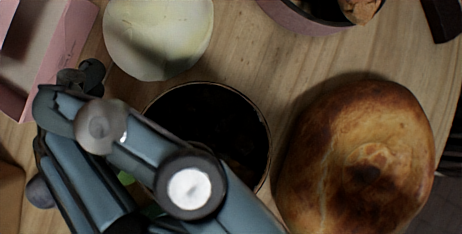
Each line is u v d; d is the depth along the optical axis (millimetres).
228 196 79
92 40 342
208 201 80
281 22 263
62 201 119
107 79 339
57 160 109
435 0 181
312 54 266
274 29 278
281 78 279
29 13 364
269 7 255
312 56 266
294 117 276
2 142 395
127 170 91
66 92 102
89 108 91
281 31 275
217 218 77
